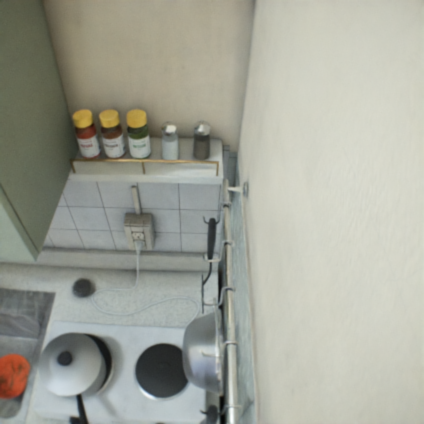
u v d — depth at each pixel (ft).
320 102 0.781
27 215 1.811
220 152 2.460
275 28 1.281
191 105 2.353
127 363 2.929
